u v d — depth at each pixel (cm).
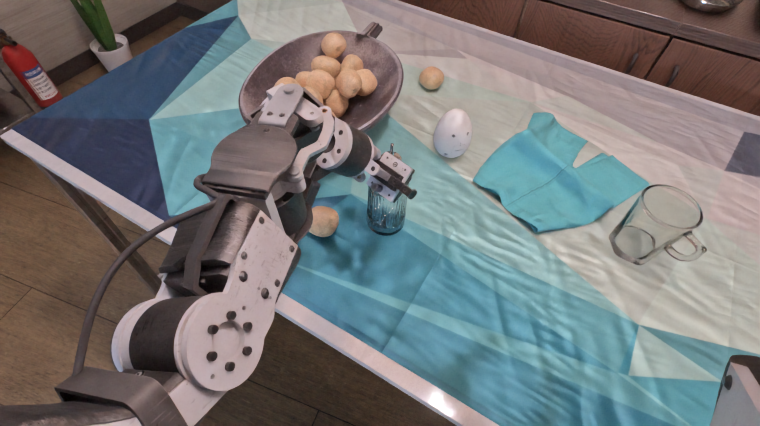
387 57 78.6
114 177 69.7
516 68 92.6
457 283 60.1
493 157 73.5
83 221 161.6
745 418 13.4
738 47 88.1
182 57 90.7
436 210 67.9
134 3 226.0
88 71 217.6
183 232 30.2
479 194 70.3
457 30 101.3
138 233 159.1
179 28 245.2
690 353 55.1
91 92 82.5
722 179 74.3
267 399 125.5
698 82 96.4
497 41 99.0
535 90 88.1
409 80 88.7
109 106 80.3
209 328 24.0
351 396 126.8
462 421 49.2
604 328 56.8
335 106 74.4
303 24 100.5
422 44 97.1
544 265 62.4
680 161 76.7
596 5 95.7
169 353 23.6
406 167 47.6
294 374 130.1
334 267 60.9
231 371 25.1
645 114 84.5
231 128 77.8
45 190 169.9
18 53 177.8
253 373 129.8
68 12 200.3
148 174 70.3
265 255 28.8
